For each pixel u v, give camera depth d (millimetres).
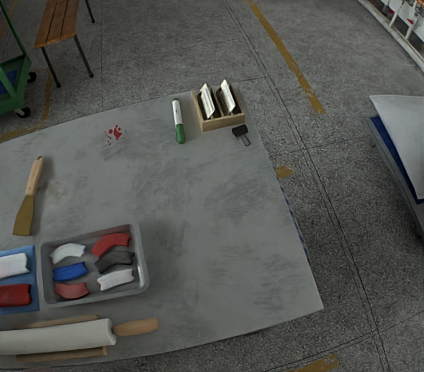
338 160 1680
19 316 573
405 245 1443
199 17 2323
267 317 579
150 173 729
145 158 748
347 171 1648
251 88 1931
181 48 2134
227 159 742
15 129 1852
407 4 2067
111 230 647
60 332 510
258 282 611
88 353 526
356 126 1789
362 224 1506
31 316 575
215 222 671
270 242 648
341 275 1394
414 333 1233
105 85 1986
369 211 1537
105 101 1917
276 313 581
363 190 1593
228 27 2247
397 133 1557
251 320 577
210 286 610
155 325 534
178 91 1931
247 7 2390
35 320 571
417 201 1444
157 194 704
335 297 1348
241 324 574
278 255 635
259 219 672
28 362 527
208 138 770
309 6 2418
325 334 1272
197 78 1981
